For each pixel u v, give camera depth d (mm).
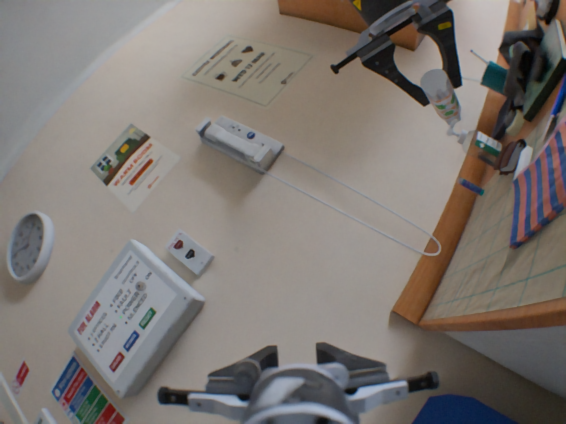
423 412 432
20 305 656
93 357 506
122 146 840
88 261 685
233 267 628
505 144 525
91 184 797
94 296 567
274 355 219
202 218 689
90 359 505
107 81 1031
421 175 656
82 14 925
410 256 582
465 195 602
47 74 945
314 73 847
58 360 574
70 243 719
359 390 146
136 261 588
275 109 803
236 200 696
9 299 671
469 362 470
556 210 213
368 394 139
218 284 616
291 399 100
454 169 650
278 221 659
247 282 609
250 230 659
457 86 259
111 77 1038
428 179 649
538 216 242
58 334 606
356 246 609
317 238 629
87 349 515
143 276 572
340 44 898
